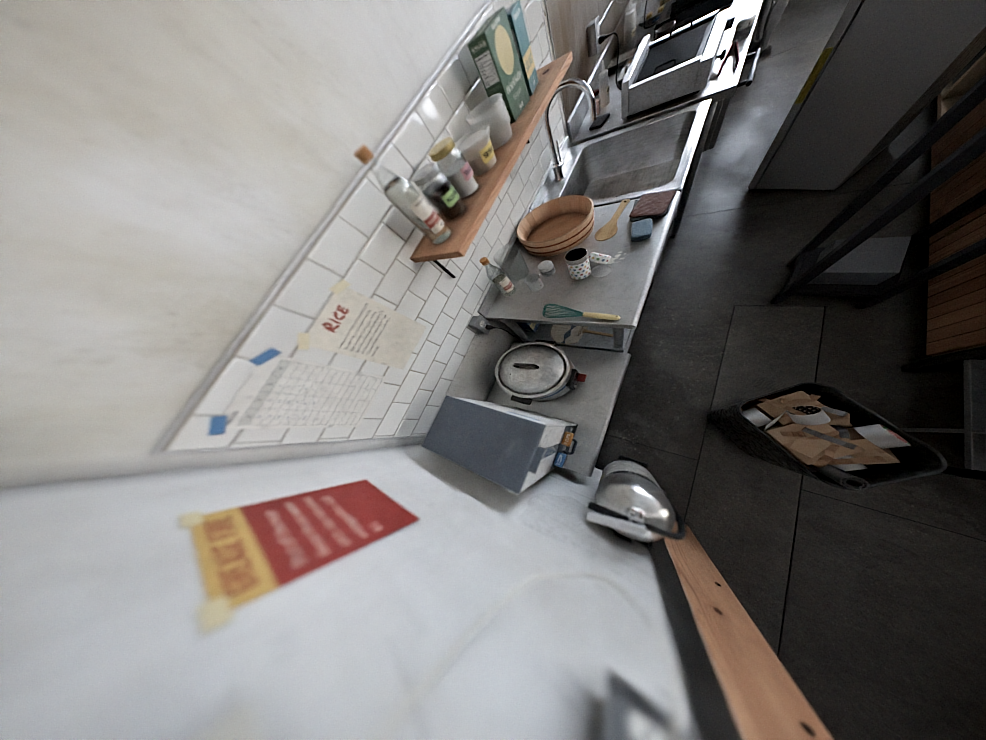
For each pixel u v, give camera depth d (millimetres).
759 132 1745
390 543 363
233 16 338
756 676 428
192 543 283
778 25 2072
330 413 588
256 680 185
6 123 246
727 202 1643
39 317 284
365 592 277
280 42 379
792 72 1822
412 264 672
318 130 442
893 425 670
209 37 327
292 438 537
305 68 408
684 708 240
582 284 866
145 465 378
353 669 206
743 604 951
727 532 1045
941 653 747
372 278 590
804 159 1330
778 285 1321
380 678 204
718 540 1048
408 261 659
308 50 406
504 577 352
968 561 786
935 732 707
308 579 275
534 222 1063
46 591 206
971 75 1146
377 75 495
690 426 1248
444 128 646
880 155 1350
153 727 153
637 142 1120
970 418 771
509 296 1008
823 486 978
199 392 401
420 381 817
